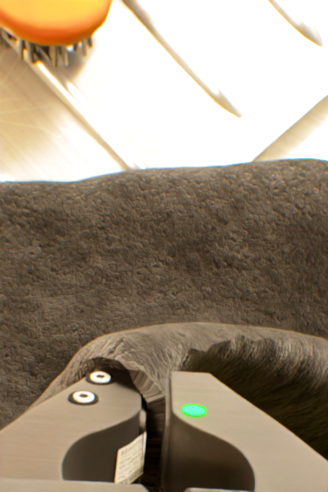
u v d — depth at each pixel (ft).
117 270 1.175
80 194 1.171
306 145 1.261
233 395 0.643
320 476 0.549
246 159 1.272
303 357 0.924
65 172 1.244
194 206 1.157
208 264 1.168
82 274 1.176
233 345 0.786
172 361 0.679
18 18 1.134
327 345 0.973
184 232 1.163
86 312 1.172
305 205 1.150
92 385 0.638
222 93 1.269
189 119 1.269
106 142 1.247
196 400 0.630
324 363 0.966
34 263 1.178
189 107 1.271
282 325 1.183
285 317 1.181
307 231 1.152
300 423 1.052
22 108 1.246
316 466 0.560
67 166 1.245
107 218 1.168
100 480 0.601
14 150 1.239
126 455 0.609
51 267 1.177
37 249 1.177
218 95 1.269
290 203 1.150
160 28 1.268
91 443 0.581
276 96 1.285
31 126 1.245
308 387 0.970
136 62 1.269
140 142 1.259
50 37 1.147
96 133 1.248
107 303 1.174
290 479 0.543
